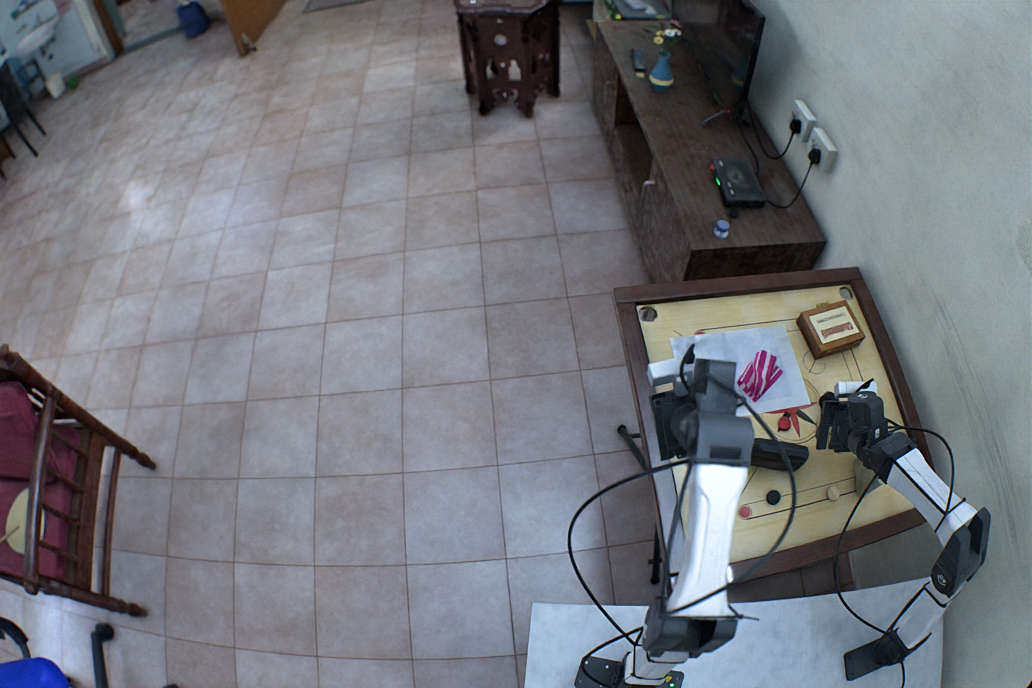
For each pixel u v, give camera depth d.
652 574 1.514
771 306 1.270
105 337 2.116
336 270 2.219
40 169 3.039
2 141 3.140
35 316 2.228
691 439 0.617
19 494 1.225
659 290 1.286
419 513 1.686
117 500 1.699
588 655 0.732
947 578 0.594
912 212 1.065
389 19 3.423
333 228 2.347
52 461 1.230
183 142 2.860
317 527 1.665
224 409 1.903
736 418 0.618
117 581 1.523
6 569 1.088
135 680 1.318
